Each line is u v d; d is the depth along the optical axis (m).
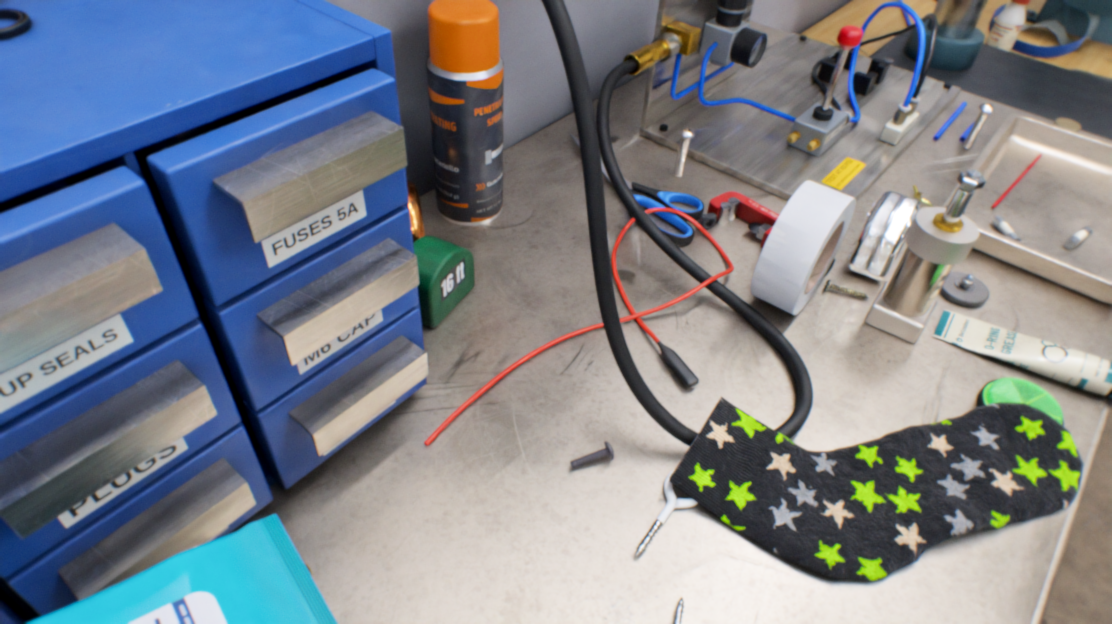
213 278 0.338
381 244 0.416
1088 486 1.597
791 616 0.433
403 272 0.408
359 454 0.501
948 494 0.490
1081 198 0.787
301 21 0.376
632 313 0.615
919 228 0.556
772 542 0.460
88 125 0.291
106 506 0.354
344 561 0.444
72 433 0.311
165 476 0.377
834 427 0.540
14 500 0.287
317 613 0.302
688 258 0.632
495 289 0.633
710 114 0.867
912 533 0.467
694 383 0.554
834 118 0.809
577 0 0.784
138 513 0.372
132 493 0.369
